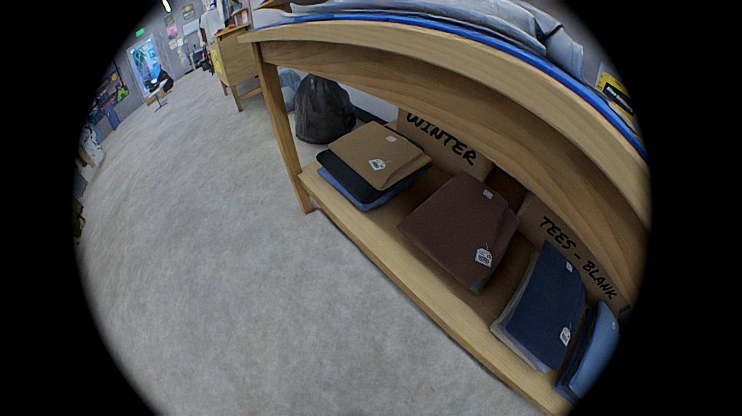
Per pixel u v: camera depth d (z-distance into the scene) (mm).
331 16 161
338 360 585
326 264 800
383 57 178
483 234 481
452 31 101
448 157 705
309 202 898
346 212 651
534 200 493
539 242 533
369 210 655
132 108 3566
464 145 623
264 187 1046
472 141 164
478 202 544
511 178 749
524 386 296
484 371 516
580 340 300
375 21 133
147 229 870
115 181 1239
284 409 453
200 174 1141
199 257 793
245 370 528
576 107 55
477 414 408
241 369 527
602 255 88
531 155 123
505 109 122
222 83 1884
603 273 315
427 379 530
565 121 65
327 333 642
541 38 152
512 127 125
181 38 3520
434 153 745
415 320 666
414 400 485
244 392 470
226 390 459
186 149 1357
